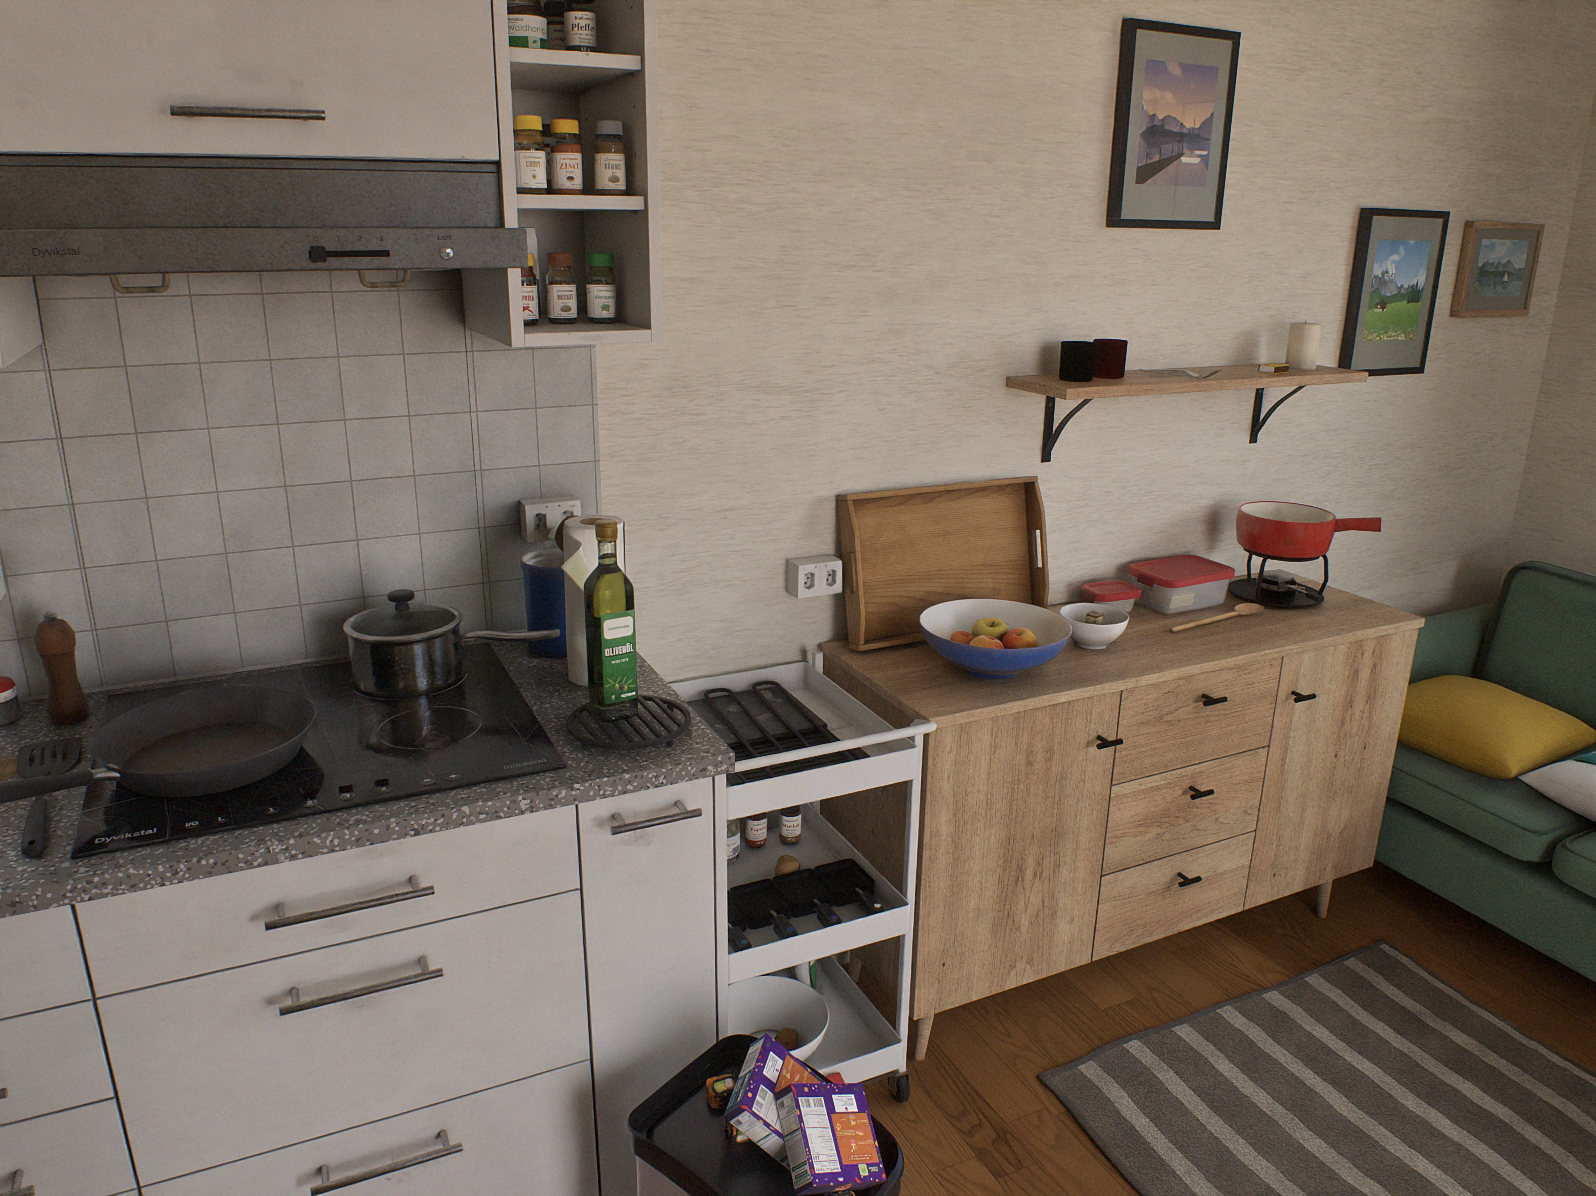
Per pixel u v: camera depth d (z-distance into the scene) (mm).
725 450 2135
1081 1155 2070
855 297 2163
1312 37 2468
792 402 2168
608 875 1597
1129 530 2636
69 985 1315
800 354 2147
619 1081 1707
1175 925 2454
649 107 1549
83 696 1661
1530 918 2438
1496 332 3023
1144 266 2442
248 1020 1424
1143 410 2553
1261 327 2640
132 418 1687
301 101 1366
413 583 1942
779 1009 2235
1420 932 2741
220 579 1805
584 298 1913
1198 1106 2178
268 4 1322
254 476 1784
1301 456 2820
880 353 2221
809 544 2272
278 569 1839
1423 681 2869
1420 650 2964
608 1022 1667
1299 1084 2233
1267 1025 2403
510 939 1557
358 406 1823
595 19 1620
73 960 1310
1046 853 2213
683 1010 1721
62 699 1635
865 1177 1477
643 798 1586
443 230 1359
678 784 1605
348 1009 1481
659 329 1644
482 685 1798
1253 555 2844
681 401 2070
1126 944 2399
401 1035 1525
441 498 1923
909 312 2223
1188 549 2737
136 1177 1432
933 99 2118
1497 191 2871
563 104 1811
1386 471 2980
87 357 1639
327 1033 1477
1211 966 2613
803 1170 1440
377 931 1468
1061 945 2309
